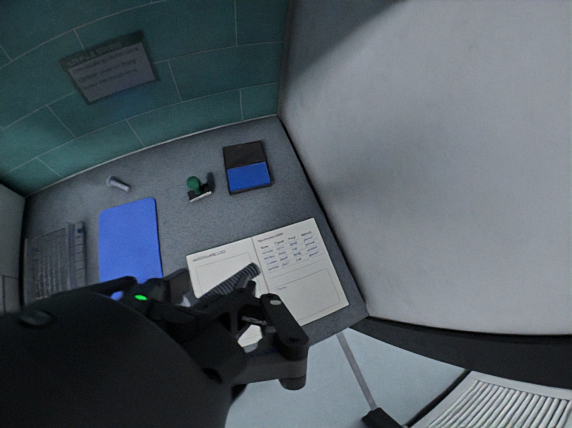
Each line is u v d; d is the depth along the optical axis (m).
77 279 0.323
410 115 0.215
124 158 0.478
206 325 0.078
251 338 0.356
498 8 0.091
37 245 0.316
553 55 0.073
